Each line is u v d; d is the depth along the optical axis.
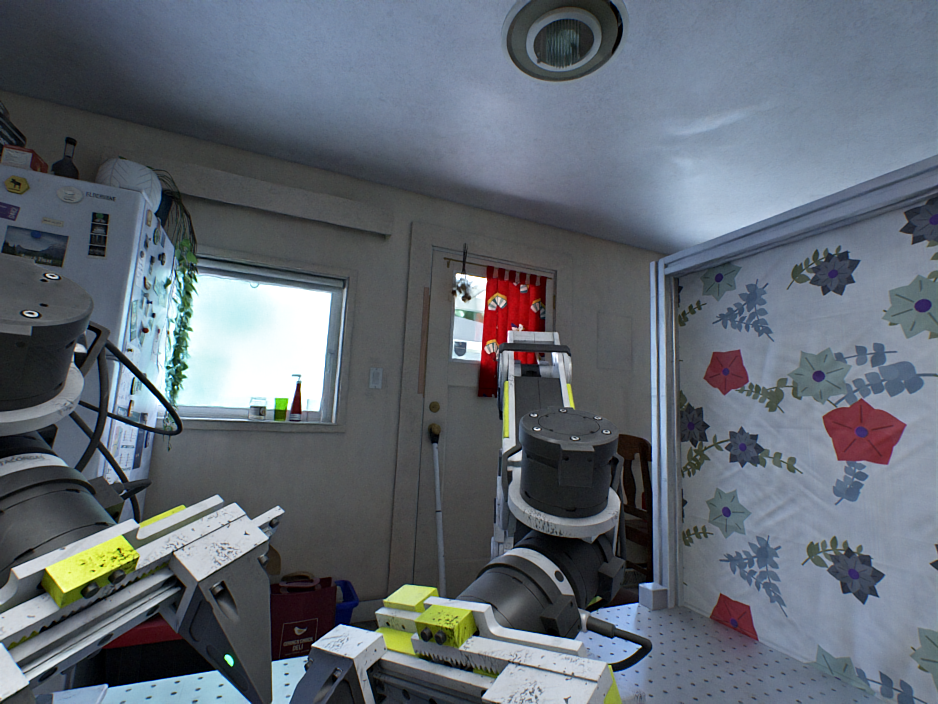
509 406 0.470
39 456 0.228
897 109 1.853
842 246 0.701
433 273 2.720
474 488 2.689
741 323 0.840
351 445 2.416
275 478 2.251
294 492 2.279
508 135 2.138
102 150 2.109
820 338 0.716
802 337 0.741
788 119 1.942
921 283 0.610
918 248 0.617
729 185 2.491
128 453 1.652
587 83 1.788
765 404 0.785
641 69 1.705
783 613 0.726
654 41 1.578
